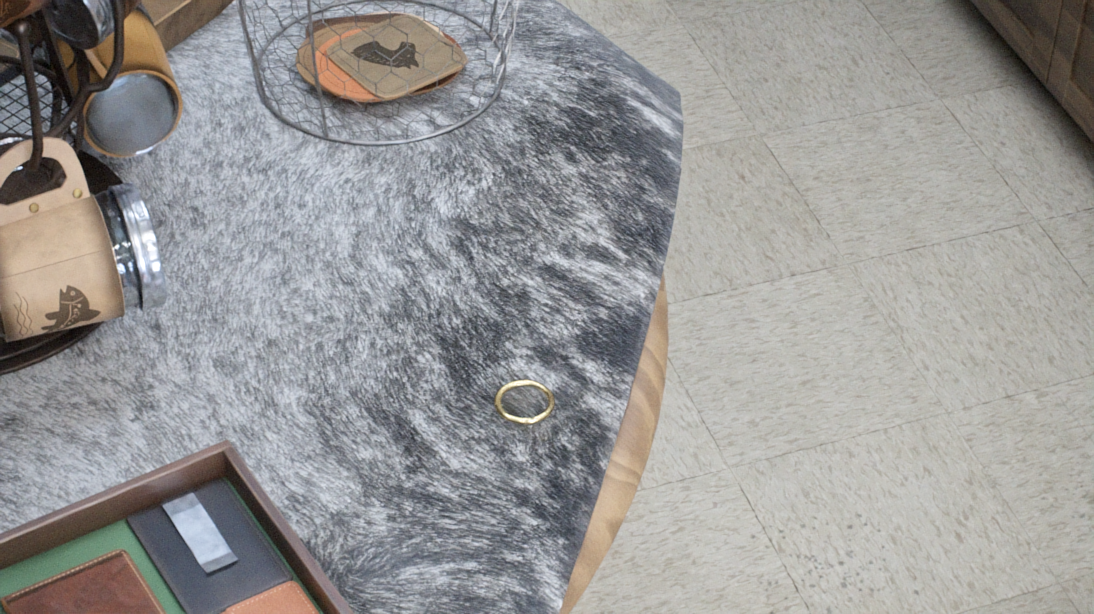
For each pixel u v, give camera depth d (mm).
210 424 1413
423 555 1330
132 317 1491
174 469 1338
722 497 2532
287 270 1531
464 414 1424
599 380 1450
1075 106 2944
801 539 2482
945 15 3311
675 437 2606
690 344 2732
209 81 1703
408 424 1416
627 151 1643
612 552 2464
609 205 1591
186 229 1564
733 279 2828
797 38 3253
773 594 2418
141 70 1502
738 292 2808
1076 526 2499
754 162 3017
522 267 1537
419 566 1323
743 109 3112
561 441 1406
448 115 1672
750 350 2725
